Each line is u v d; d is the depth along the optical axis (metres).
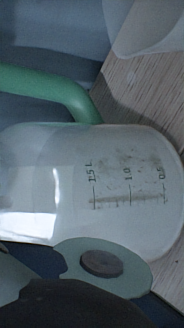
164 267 0.610
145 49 0.624
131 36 0.639
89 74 0.694
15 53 0.638
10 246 0.076
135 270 0.078
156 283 0.619
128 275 0.077
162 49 0.607
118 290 0.074
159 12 0.609
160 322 0.071
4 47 0.631
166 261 0.608
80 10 0.633
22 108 0.693
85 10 0.636
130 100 0.642
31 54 0.649
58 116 0.721
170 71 0.600
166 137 0.605
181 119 0.591
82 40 0.676
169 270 0.605
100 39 0.684
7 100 0.681
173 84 0.597
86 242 0.081
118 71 0.654
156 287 0.619
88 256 0.077
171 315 0.073
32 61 0.650
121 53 0.650
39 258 0.075
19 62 0.642
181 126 0.591
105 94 0.670
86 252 0.078
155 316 0.071
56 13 0.617
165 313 0.072
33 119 0.702
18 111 0.690
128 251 0.081
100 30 0.659
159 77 0.611
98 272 0.075
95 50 0.694
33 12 0.604
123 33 0.647
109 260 0.078
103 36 0.676
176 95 0.595
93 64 0.695
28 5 0.598
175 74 0.595
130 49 0.640
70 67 0.678
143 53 0.626
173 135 0.599
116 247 0.082
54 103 0.716
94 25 0.649
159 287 0.616
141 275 0.077
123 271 0.077
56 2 0.616
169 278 0.605
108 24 0.657
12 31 0.625
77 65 0.683
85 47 0.686
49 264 0.074
